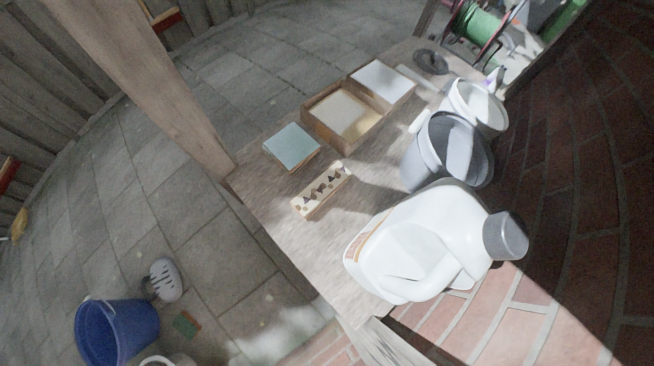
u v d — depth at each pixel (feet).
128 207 2.393
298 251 1.225
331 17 3.609
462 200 0.484
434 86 1.547
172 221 2.233
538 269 0.340
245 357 1.600
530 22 3.253
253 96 2.791
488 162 0.800
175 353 1.648
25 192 2.696
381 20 3.467
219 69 3.194
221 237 2.093
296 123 1.579
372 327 0.892
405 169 1.195
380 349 0.681
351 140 1.326
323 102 1.481
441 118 0.989
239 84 2.941
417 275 0.691
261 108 2.676
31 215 2.767
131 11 0.355
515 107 1.183
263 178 1.437
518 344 0.246
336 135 1.294
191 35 3.615
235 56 3.293
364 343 0.813
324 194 1.251
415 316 0.828
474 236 0.381
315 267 1.175
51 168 3.051
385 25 3.357
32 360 1.503
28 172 2.569
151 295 1.882
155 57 0.522
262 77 2.938
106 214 2.411
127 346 1.172
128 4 0.333
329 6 3.898
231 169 1.467
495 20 1.429
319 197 1.248
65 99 2.518
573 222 0.264
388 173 1.329
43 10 1.197
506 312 0.369
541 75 0.833
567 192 0.337
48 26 1.427
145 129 2.901
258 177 1.444
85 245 2.272
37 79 1.855
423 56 1.794
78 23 0.275
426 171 0.939
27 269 2.260
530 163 0.676
